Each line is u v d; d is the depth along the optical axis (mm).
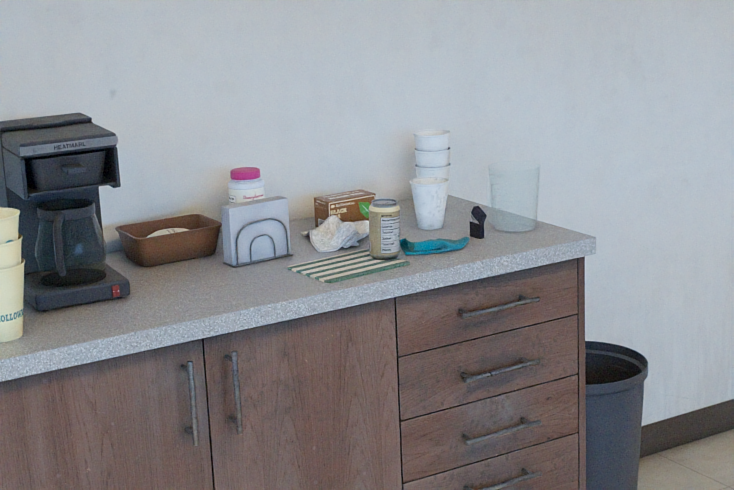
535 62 3664
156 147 3157
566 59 3716
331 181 3413
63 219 2677
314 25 3306
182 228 3099
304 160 3362
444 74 3523
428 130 3415
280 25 3259
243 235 2967
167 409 2662
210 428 2720
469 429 3056
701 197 4072
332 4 3320
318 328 2803
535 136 3712
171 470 2692
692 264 4106
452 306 2967
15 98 2969
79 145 2658
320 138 3373
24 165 2624
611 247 3928
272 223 3004
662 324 4090
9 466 2519
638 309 4028
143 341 2564
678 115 3963
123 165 3125
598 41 3760
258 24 3230
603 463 3532
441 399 3000
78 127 2764
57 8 2978
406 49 3451
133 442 2638
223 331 2647
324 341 2817
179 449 2692
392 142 3482
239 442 2759
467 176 3622
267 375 2763
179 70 3150
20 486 2537
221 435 2735
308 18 3294
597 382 3792
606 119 3828
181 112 3172
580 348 3179
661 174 3973
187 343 2657
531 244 3044
